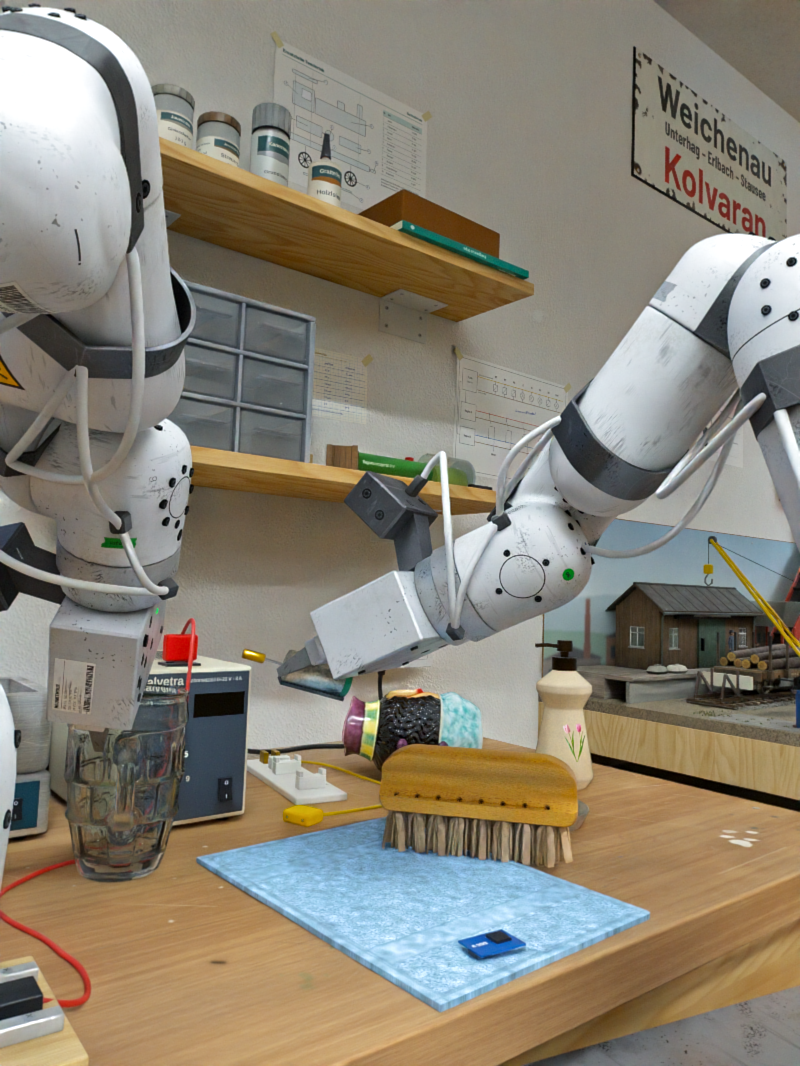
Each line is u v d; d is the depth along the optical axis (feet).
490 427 4.686
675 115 6.055
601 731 4.453
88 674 1.652
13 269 0.852
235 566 3.623
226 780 2.470
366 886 1.972
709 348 1.586
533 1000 1.541
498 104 4.854
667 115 5.985
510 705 4.696
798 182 7.354
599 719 4.470
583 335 5.275
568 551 1.792
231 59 3.721
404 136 4.365
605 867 2.220
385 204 3.718
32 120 0.812
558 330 5.117
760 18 6.112
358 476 3.261
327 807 2.725
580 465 1.699
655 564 5.646
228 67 3.710
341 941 1.662
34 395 1.350
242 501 3.659
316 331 3.953
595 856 2.311
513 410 4.815
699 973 2.139
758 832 2.610
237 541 3.634
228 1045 1.300
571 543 1.801
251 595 3.667
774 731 3.698
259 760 3.278
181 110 3.194
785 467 1.172
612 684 4.631
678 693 4.741
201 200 3.203
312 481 3.214
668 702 4.555
